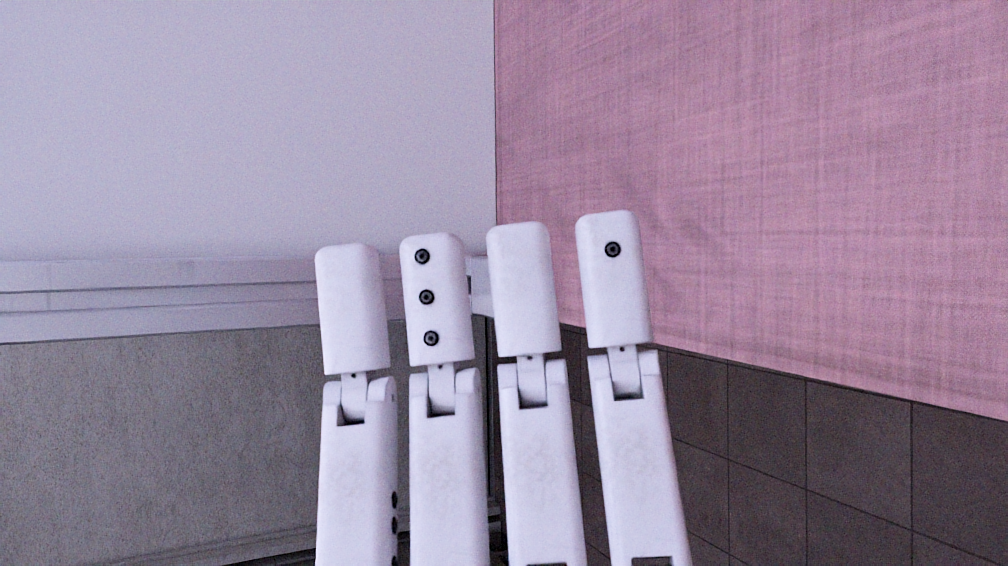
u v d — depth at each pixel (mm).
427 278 154
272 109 420
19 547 2079
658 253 314
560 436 144
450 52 461
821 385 1233
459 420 148
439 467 145
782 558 1331
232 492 2304
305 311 394
